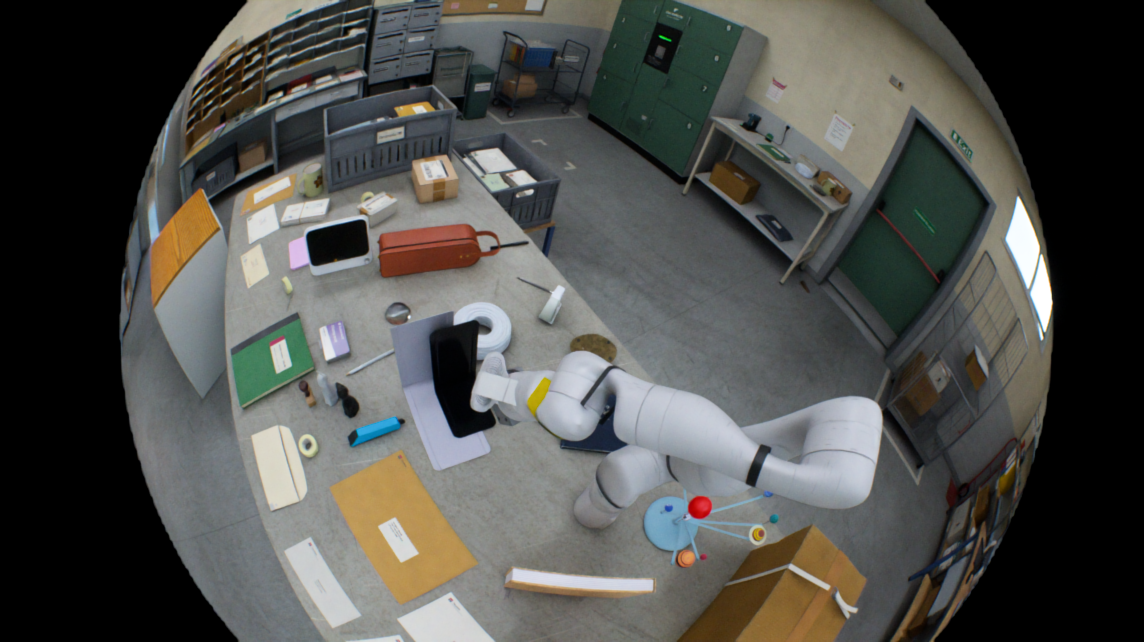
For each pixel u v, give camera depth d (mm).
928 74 1432
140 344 998
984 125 1042
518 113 4052
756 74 2980
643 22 3112
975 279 1869
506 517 847
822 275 3307
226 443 1220
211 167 1958
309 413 842
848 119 2470
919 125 1968
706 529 931
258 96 1983
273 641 615
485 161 2101
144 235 1217
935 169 2027
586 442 1005
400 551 713
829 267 3217
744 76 2963
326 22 1952
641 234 3033
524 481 916
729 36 2553
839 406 330
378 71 2615
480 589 715
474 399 574
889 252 2797
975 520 1306
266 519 608
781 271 3294
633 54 3410
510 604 709
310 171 1323
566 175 3337
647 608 763
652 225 3155
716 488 470
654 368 2255
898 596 1416
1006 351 1579
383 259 1128
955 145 1586
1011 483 897
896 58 1667
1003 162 989
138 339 987
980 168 1398
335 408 879
